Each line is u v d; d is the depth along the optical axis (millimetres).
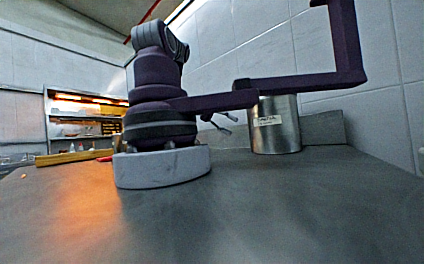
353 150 280
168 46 244
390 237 66
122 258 70
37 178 334
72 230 100
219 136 621
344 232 72
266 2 501
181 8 761
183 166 184
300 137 330
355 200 101
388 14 334
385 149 345
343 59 225
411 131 320
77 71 2334
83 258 73
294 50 455
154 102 203
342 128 372
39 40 2024
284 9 467
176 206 120
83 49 2430
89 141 2367
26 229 107
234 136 575
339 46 230
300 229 77
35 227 109
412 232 68
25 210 145
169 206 121
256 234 77
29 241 92
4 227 114
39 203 161
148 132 191
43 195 191
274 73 495
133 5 2409
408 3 315
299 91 223
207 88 686
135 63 227
